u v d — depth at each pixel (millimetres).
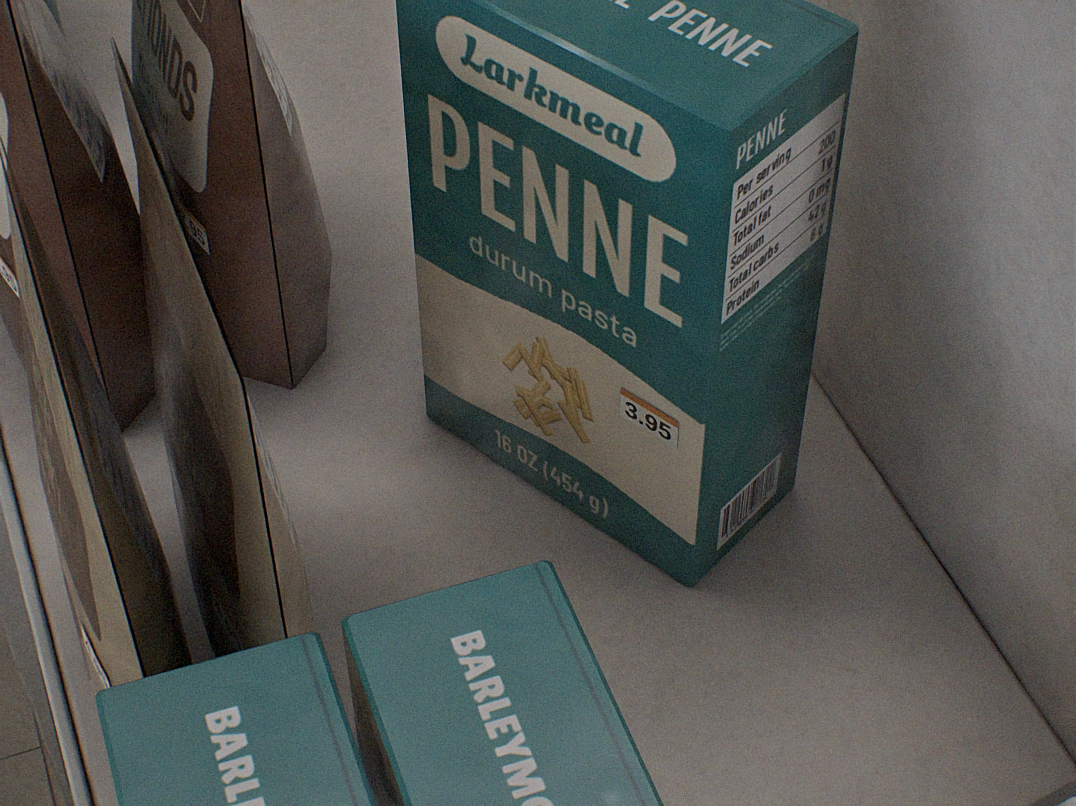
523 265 561
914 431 604
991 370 544
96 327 611
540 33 494
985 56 499
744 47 488
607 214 519
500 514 625
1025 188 498
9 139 562
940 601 599
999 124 502
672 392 546
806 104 492
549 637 428
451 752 407
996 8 488
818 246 545
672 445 561
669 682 579
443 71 532
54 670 582
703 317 516
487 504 628
